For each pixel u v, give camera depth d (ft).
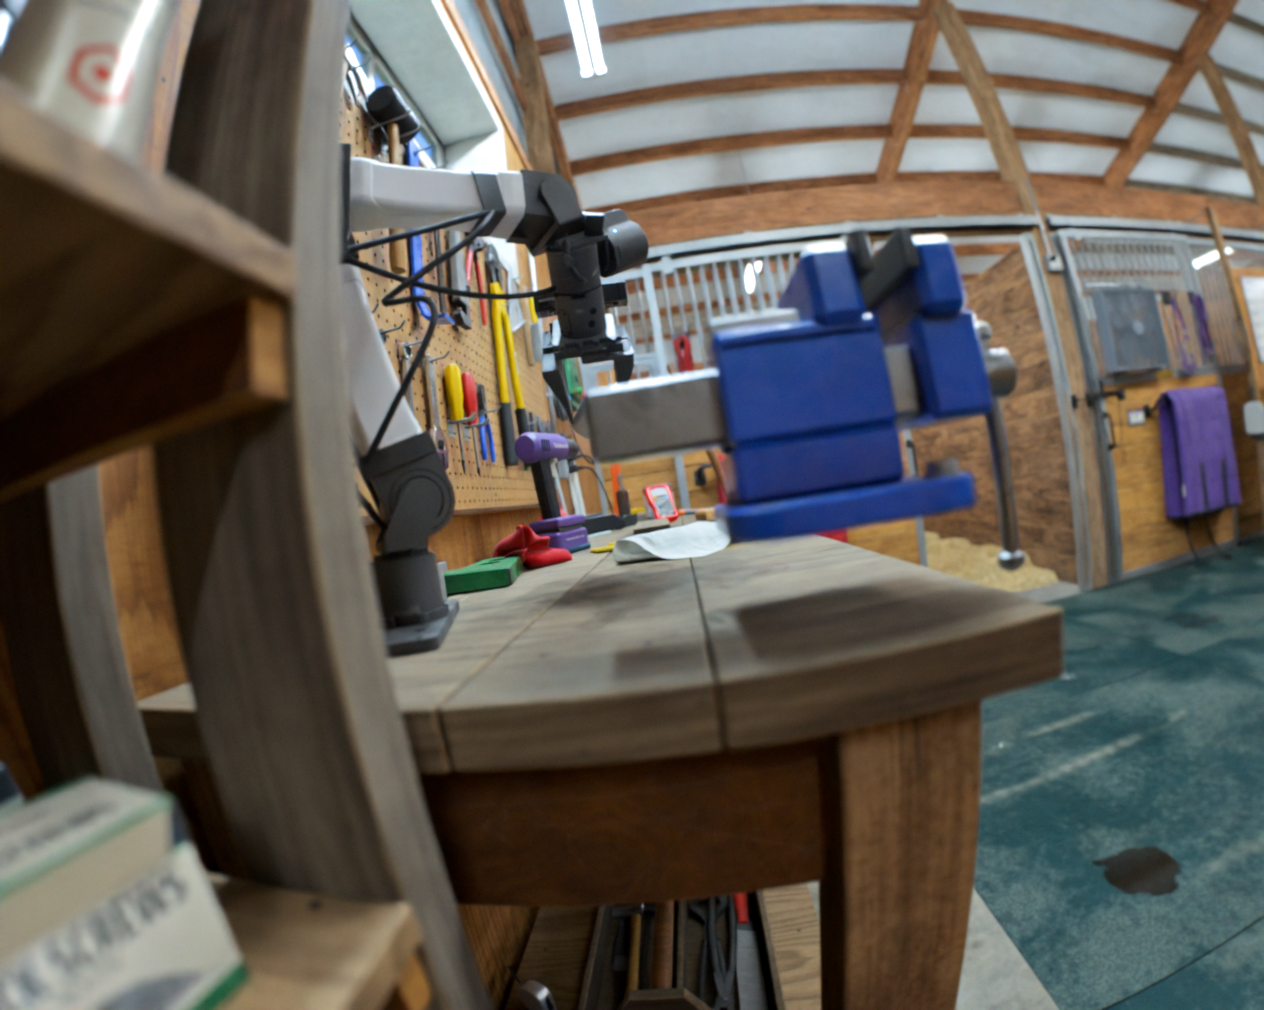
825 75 11.809
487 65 7.686
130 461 1.088
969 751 0.866
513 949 2.707
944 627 0.802
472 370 3.693
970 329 0.939
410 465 1.468
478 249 4.013
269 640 0.602
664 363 9.409
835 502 0.849
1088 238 8.578
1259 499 8.351
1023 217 8.657
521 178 1.696
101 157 0.285
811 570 1.551
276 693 0.604
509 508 4.077
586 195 15.759
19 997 0.180
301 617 0.596
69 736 0.659
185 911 0.382
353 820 0.598
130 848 0.348
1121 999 1.656
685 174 15.321
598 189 15.581
